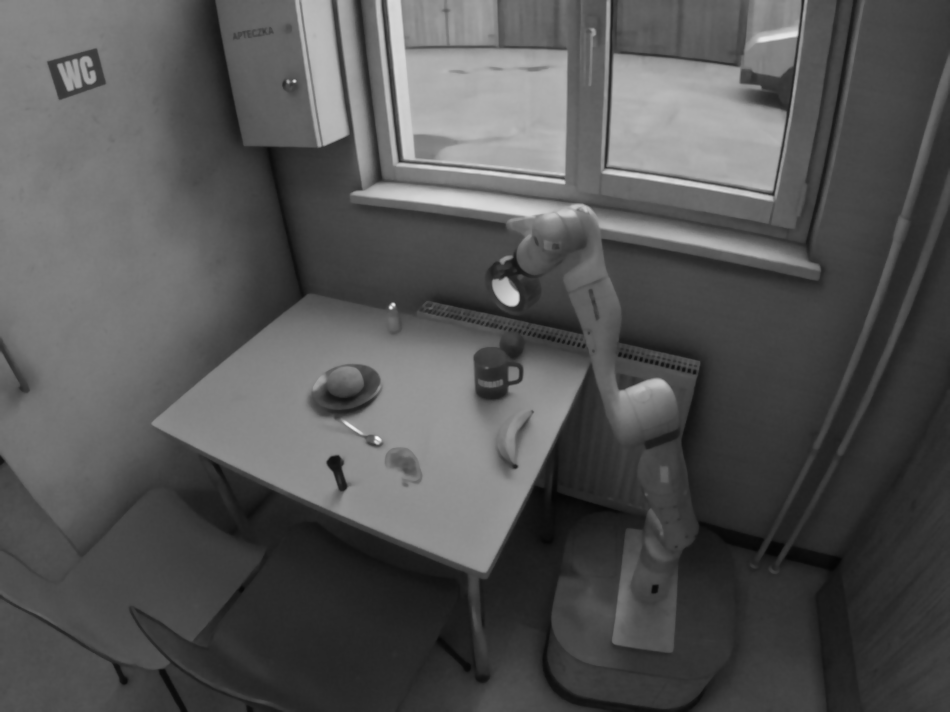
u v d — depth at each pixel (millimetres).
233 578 1195
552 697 1368
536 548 1772
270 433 1210
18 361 1026
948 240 929
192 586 1192
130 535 1296
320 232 1724
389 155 1558
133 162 1192
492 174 1459
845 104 900
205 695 1366
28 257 1001
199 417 1261
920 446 1071
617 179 1291
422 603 1150
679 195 1244
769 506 1560
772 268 1134
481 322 1550
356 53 1361
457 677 1431
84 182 1084
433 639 1070
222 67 1349
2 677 1345
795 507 1516
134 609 783
